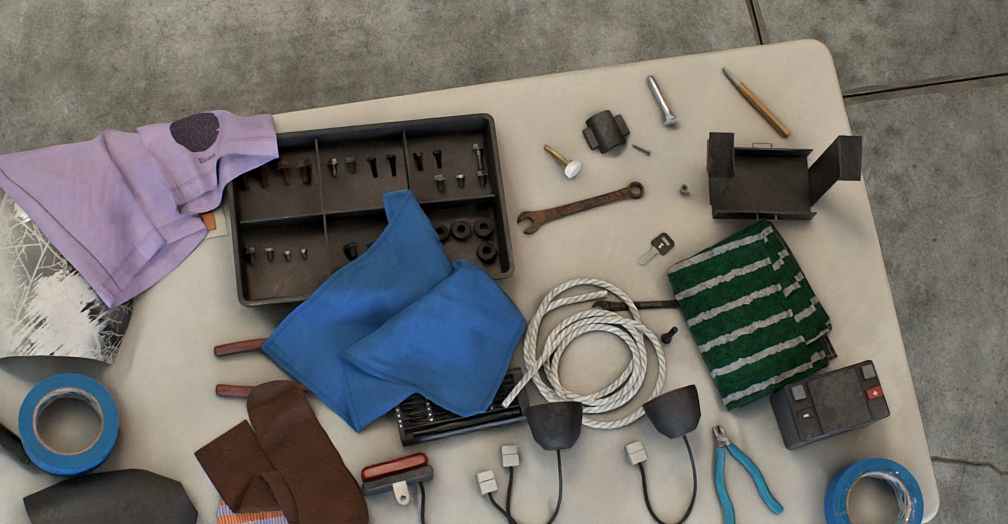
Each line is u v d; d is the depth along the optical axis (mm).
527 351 1902
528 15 2818
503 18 2811
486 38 2798
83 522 1760
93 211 1848
